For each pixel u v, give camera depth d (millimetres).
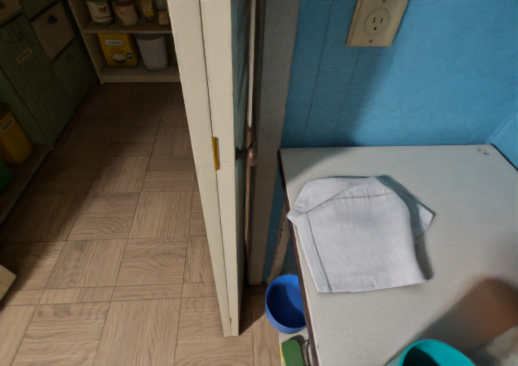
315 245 460
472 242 478
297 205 517
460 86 570
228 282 710
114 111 2139
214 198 452
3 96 1523
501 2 457
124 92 2327
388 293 416
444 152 637
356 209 496
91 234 1412
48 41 1771
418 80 555
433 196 546
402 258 431
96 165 1743
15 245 1361
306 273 434
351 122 623
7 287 1201
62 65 1911
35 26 1656
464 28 485
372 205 503
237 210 524
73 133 1949
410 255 427
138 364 1044
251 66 1582
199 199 1581
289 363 829
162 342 1095
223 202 462
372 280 423
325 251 452
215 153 375
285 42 474
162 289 1234
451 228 497
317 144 666
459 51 515
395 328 383
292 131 633
